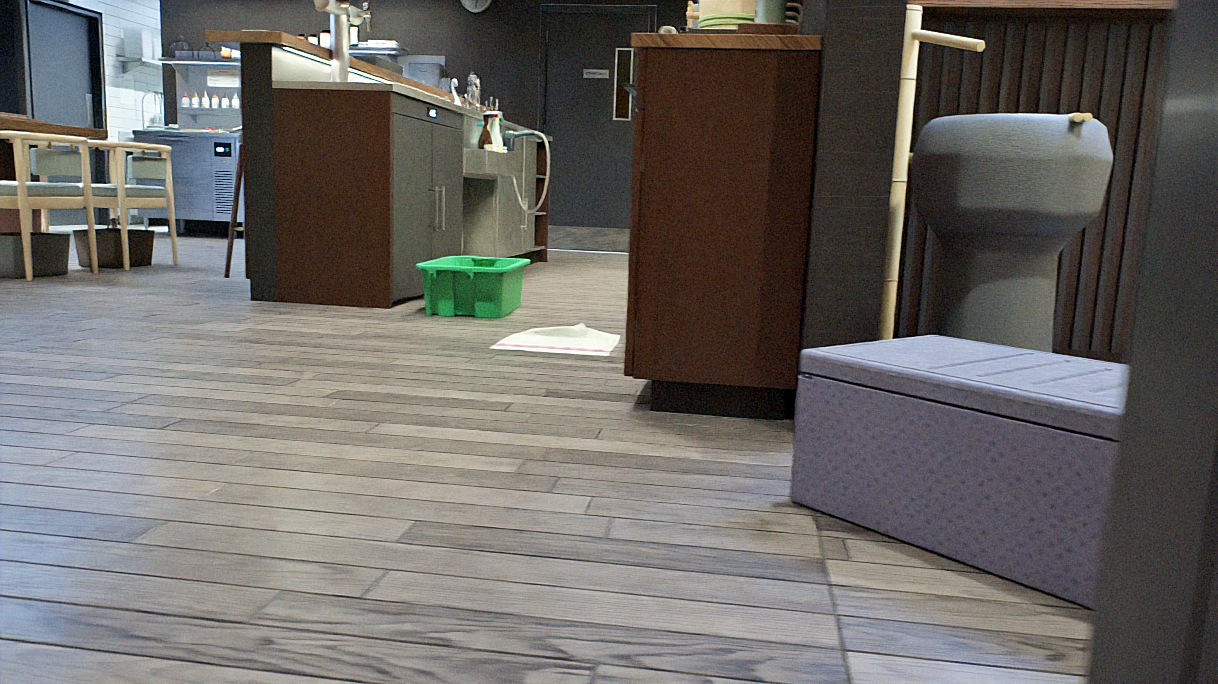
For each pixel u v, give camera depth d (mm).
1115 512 322
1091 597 1135
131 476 1508
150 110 9864
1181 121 291
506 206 5435
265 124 3698
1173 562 278
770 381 2036
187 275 4734
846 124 1844
